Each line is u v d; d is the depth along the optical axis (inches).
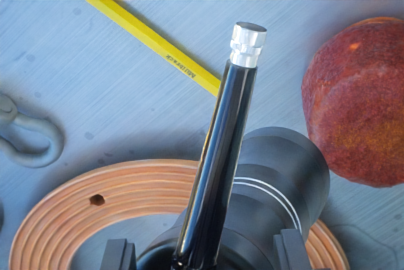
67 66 21.94
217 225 8.46
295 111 22.16
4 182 24.47
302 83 20.70
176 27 21.00
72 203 23.58
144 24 20.80
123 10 20.58
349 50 19.49
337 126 19.35
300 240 9.04
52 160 23.35
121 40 21.35
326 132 19.52
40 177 24.24
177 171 22.67
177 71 21.75
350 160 19.88
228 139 8.15
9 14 21.17
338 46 19.78
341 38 19.91
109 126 22.96
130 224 25.00
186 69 21.23
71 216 23.86
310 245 23.72
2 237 25.80
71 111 22.77
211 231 8.45
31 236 24.58
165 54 21.04
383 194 23.54
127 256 9.03
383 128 19.25
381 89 18.74
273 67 21.43
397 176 20.10
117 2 20.72
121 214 23.74
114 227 25.13
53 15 21.08
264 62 21.37
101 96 22.40
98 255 25.88
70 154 23.64
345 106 19.02
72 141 23.37
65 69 22.00
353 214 24.05
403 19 20.31
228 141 8.16
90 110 22.70
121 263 8.81
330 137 19.56
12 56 21.90
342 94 18.94
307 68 21.36
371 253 24.89
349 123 19.27
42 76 22.19
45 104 22.71
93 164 23.78
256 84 21.77
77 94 22.43
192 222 8.45
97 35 21.32
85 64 21.86
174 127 22.79
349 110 19.06
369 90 18.79
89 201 23.57
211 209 8.37
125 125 22.89
